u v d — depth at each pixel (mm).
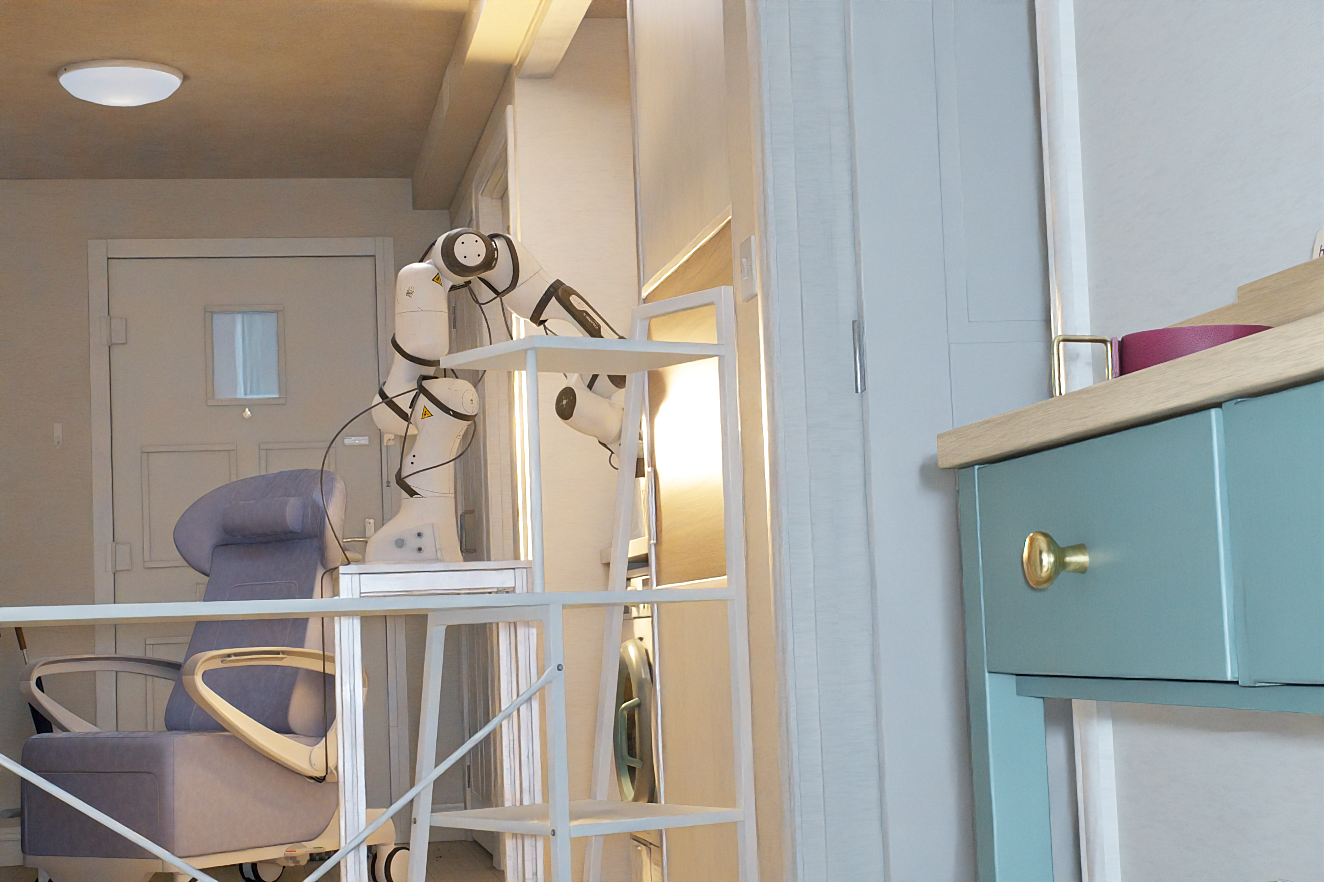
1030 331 3177
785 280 3183
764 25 3215
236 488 6787
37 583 7972
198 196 8176
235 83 6829
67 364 8052
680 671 4096
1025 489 1304
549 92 6220
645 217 4338
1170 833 1865
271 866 6864
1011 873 1377
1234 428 1035
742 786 3278
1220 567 1045
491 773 7154
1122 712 1960
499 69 6307
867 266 3155
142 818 5952
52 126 7295
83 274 8087
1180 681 1140
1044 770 1386
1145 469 1129
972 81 3195
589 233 6206
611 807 3403
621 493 3534
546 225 6188
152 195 8150
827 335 3186
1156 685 1170
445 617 3343
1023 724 1386
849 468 3175
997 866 1376
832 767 3124
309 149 7769
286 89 6925
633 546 5593
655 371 4272
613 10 6191
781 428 3170
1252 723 1706
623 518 3536
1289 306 1262
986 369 3162
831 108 3215
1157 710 1884
